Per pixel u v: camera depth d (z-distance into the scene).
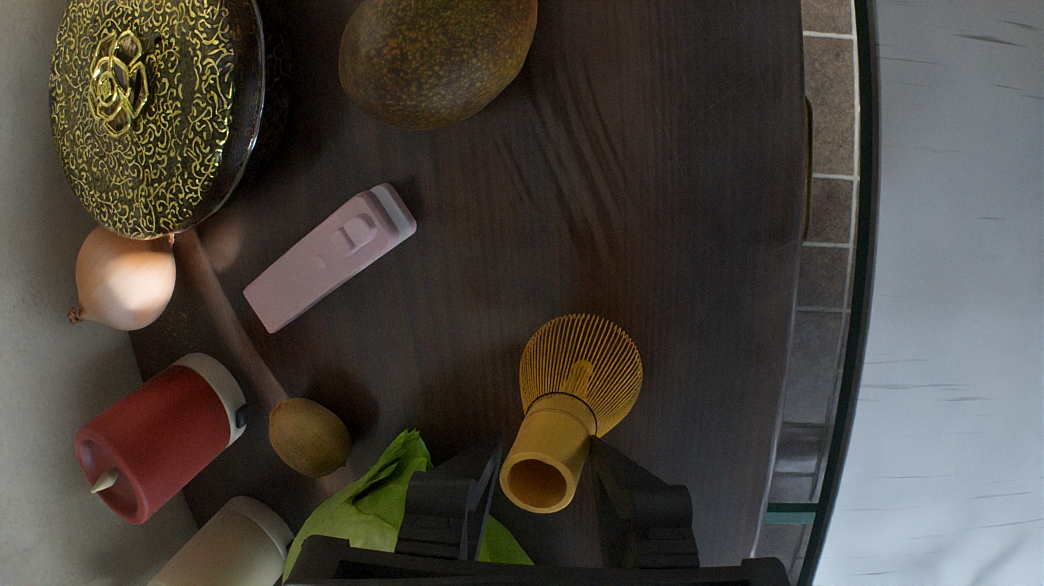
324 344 0.374
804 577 0.421
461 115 0.246
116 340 0.440
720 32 0.253
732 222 0.283
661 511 0.187
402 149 0.314
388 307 0.351
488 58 0.228
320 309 0.366
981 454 0.315
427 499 0.188
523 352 0.338
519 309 0.330
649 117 0.276
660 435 0.335
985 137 0.255
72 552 0.371
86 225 0.401
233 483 0.458
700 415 0.324
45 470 0.356
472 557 0.213
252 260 0.367
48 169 0.356
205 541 0.400
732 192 0.278
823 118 1.013
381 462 0.335
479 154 0.305
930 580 0.357
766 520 1.191
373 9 0.217
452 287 0.336
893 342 0.311
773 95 0.256
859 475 0.345
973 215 0.272
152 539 0.466
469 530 0.222
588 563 0.384
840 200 1.057
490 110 0.295
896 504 0.344
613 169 0.290
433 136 0.307
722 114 0.266
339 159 0.326
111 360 0.434
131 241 0.332
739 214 0.281
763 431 0.317
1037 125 0.240
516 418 0.355
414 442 0.358
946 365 0.305
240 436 0.432
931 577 0.356
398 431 0.383
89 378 0.409
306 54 0.308
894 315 0.305
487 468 0.225
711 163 0.276
